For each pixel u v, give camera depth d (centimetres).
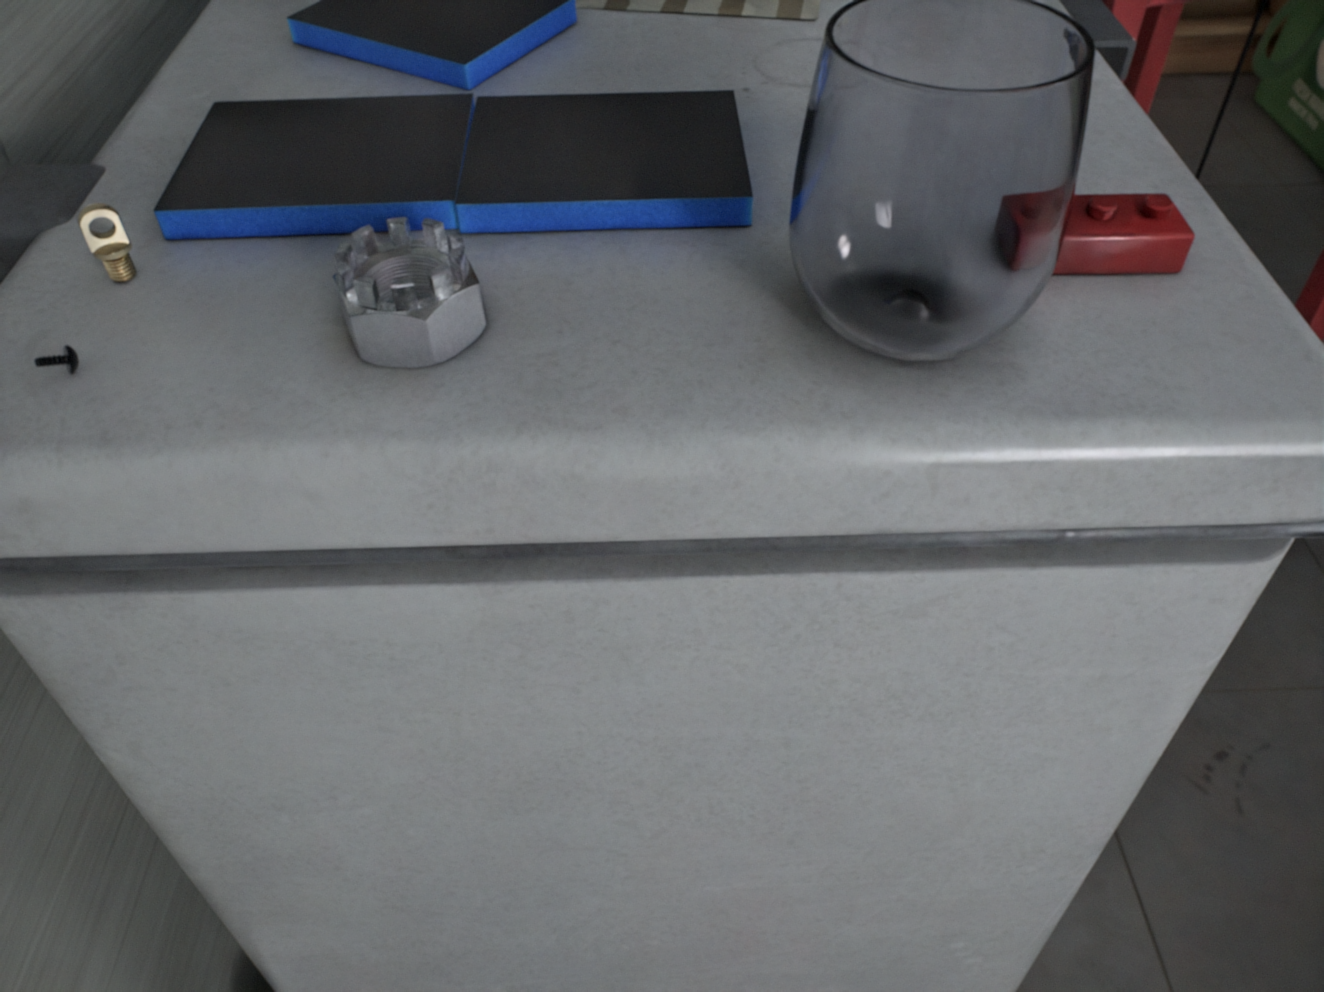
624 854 53.3
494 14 55.7
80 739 62.3
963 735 46.2
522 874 54.5
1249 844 113.5
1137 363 36.7
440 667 41.4
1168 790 118.1
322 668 41.2
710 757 46.8
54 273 41.2
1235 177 215.2
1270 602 136.9
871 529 36.5
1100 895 109.6
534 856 53.1
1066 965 104.7
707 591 38.5
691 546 36.7
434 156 44.7
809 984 66.8
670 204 42.3
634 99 48.4
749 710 44.2
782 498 35.2
